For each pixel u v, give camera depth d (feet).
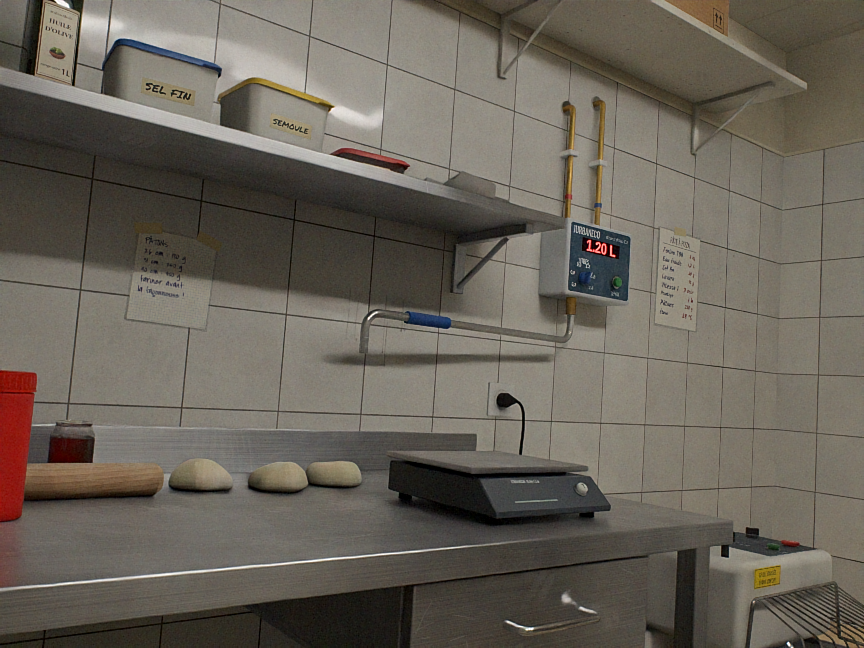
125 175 4.579
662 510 4.474
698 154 8.150
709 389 8.165
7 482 2.939
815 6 8.219
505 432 6.378
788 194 9.127
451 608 3.098
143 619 4.577
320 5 5.413
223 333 4.924
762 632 5.002
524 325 6.540
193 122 3.903
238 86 4.422
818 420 8.569
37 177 4.289
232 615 4.913
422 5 5.963
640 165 7.549
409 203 5.101
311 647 3.556
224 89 4.968
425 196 4.881
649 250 7.602
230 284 4.960
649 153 7.641
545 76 6.771
